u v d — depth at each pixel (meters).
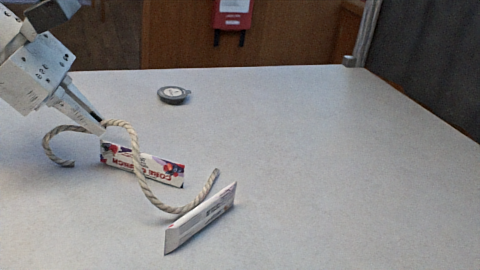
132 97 0.963
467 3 0.986
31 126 0.814
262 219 0.667
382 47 1.232
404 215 0.717
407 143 0.931
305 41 2.164
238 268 0.578
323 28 2.159
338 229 0.668
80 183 0.689
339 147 0.882
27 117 0.840
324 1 2.089
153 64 1.982
